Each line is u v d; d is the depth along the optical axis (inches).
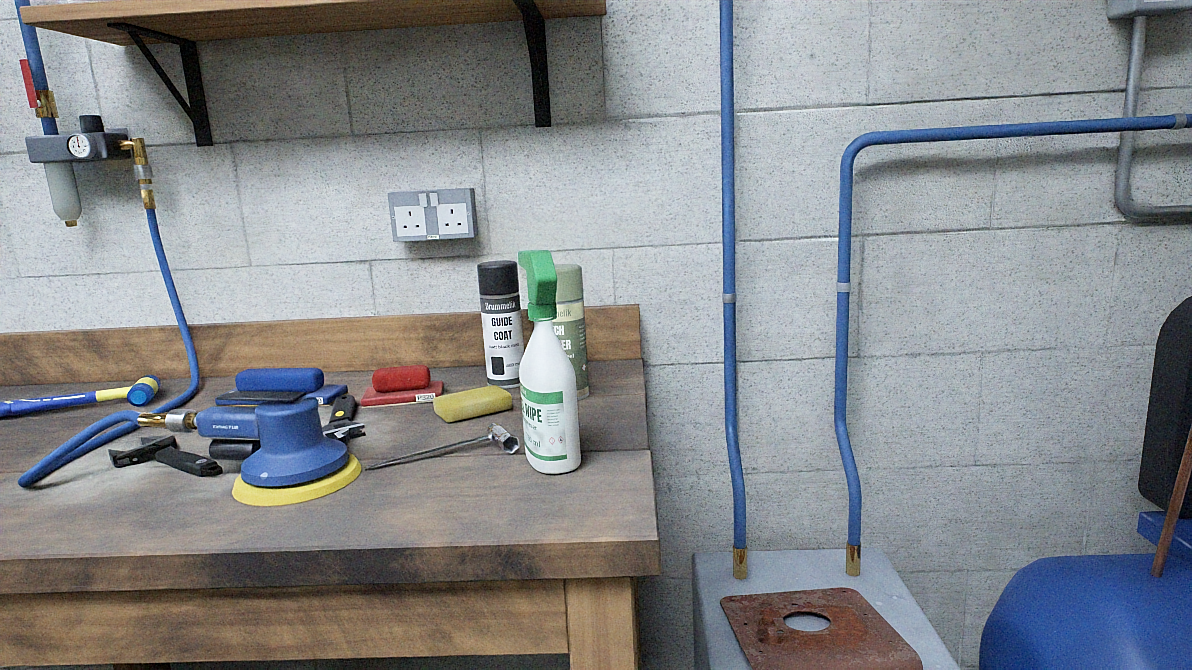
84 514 33.21
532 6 44.49
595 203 52.57
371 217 53.35
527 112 51.26
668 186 52.11
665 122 51.08
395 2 42.35
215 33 48.46
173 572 29.64
